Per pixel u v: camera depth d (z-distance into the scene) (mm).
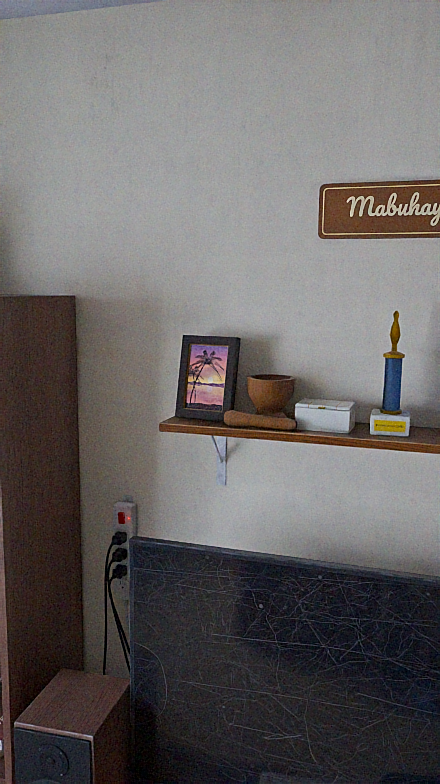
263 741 1362
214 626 1356
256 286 1473
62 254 1602
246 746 1375
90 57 1507
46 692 1434
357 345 1427
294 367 1475
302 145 1399
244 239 1465
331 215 1380
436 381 1390
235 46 1409
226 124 1439
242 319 1494
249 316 1488
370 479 1463
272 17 1378
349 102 1359
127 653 1719
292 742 1343
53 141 1565
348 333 1429
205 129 1454
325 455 1484
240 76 1415
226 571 1329
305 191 1411
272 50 1388
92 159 1543
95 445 1655
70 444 1606
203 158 1465
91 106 1524
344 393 1451
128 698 1468
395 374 1319
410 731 1265
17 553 1425
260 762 1371
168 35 1447
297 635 1304
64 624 1633
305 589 1285
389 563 1478
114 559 1591
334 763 1322
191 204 1489
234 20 1402
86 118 1532
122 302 1575
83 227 1575
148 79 1475
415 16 1300
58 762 1314
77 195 1567
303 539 1530
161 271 1534
